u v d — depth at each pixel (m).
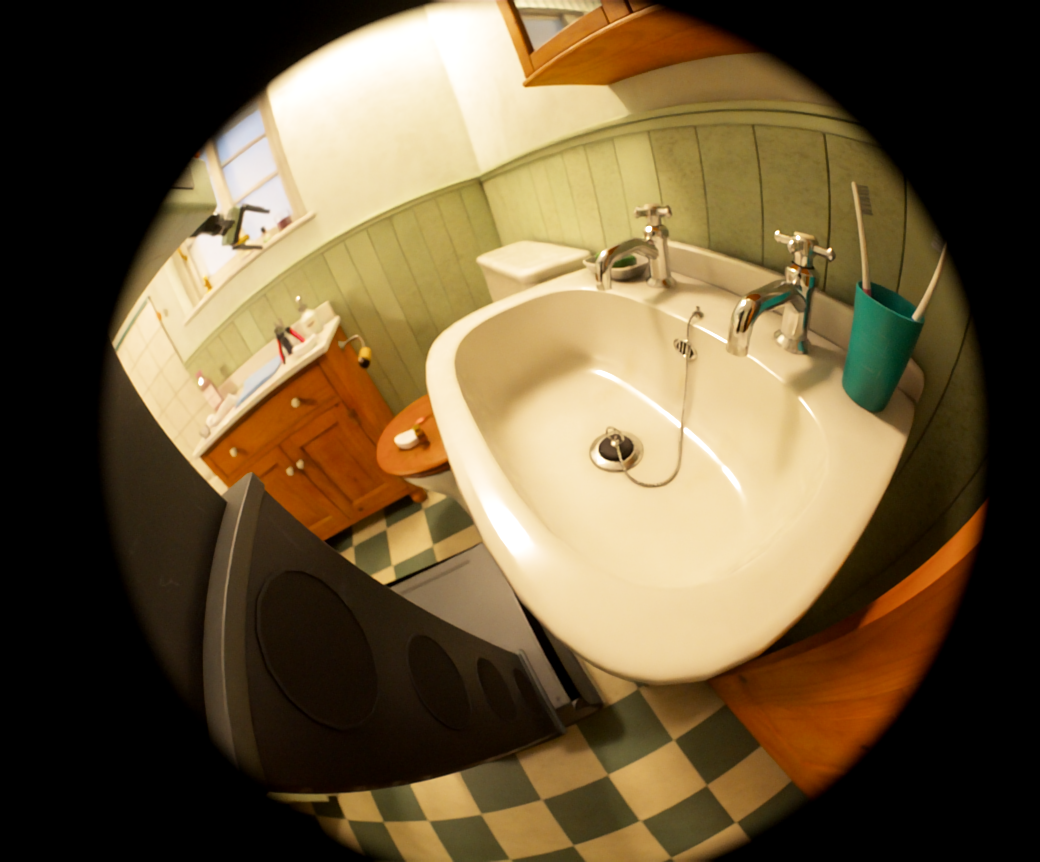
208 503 0.124
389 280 1.076
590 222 0.609
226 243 0.427
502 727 0.292
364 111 0.591
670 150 0.315
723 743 0.490
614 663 0.136
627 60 0.188
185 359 0.717
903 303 0.131
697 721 0.567
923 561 0.183
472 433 0.286
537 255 0.712
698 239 0.393
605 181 0.482
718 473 0.346
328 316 1.011
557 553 0.190
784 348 0.264
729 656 0.120
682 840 0.281
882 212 0.118
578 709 0.500
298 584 0.158
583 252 0.653
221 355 0.837
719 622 0.134
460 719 0.231
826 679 0.193
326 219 0.814
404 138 0.747
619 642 0.143
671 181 0.359
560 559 0.186
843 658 0.166
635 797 0.443
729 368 0.309
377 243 0.965
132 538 0.050
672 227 0.424
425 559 1.151
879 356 0.149
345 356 1.012
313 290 0.943
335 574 0.209
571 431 0.461
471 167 0.935
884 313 0.127
